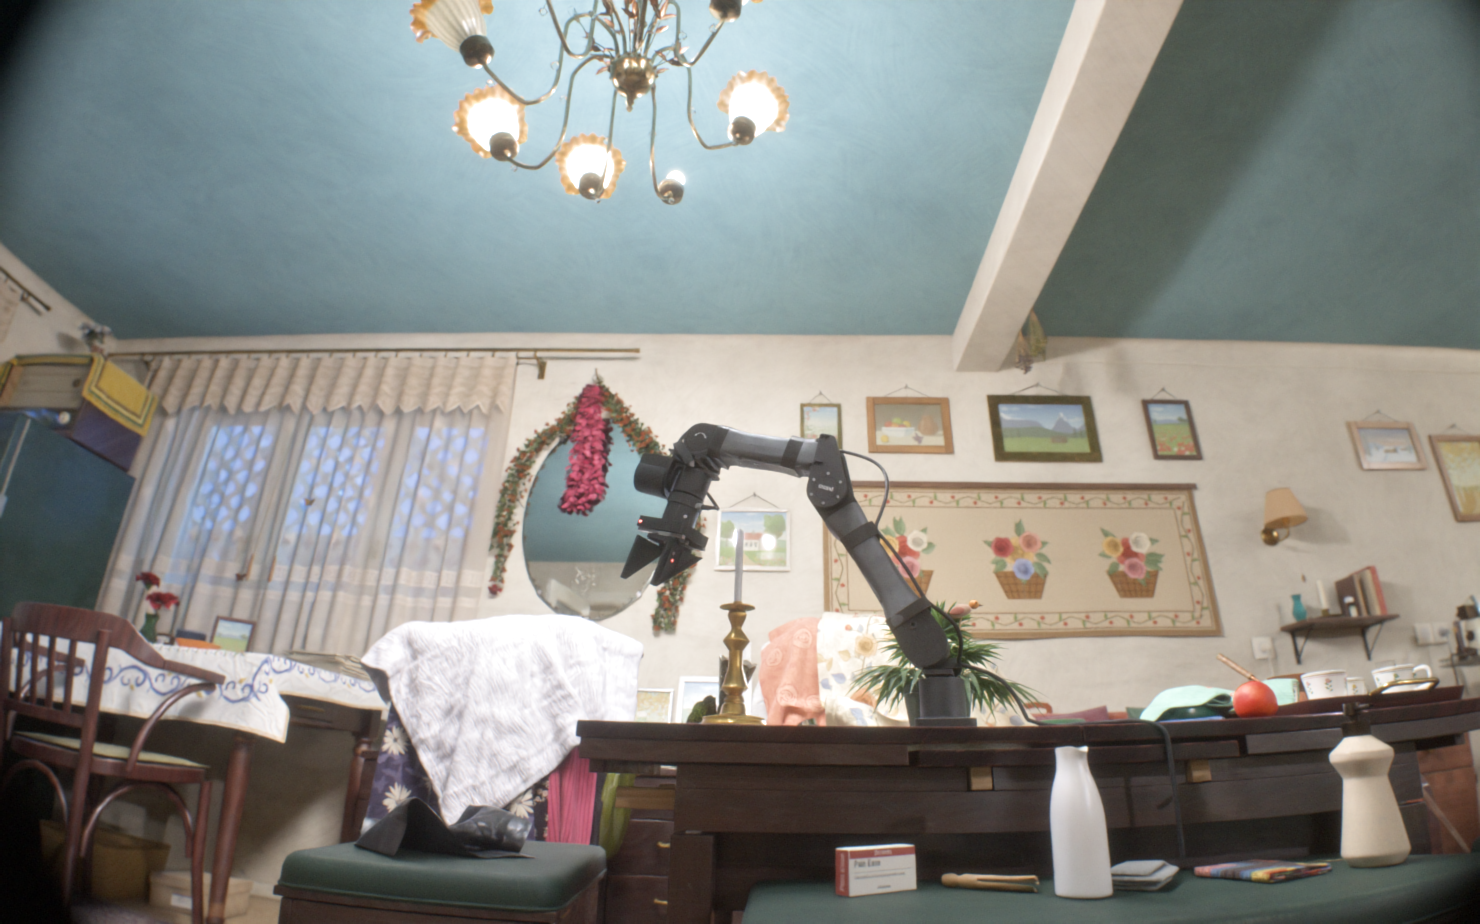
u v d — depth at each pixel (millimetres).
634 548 1176
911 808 860
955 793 866
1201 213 2547
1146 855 912
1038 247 2502
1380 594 2654
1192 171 2367
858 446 3131
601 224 2690
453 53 2022
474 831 952
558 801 1632
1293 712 938
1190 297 3006
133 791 2535
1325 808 837
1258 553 2892
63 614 1525
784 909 663
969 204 2561
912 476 3068
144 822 2486
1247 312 3084
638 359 3337
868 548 1072
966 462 3091
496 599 2873
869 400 3207
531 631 1834
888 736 861
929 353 3325
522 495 3000
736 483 3068
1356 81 1975
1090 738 854
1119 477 3050
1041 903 656
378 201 2575
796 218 2645
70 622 1521
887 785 872
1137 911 605
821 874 916
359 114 2212
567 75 2101
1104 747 849
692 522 1196
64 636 1505
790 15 1920
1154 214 2567
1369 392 3205
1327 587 2820
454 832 945
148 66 1981
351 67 2049
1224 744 844
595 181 1675
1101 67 1837
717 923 1204
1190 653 2730
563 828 1594
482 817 980
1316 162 2283
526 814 1583
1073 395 3201
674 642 2792
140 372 3369
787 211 2613
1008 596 2828
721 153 2373
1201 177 2389
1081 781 713
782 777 878
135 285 3004
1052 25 1913
